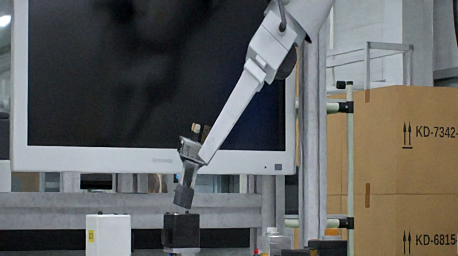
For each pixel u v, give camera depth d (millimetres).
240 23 1755
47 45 1634
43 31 1633
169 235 1303
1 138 2689
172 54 1709
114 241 1035
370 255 7063
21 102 1617
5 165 2691
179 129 1710
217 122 1496
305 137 1751
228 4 1748
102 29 1668
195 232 1306
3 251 1935
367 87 9821
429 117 6954
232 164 1742
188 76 1718
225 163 1738
